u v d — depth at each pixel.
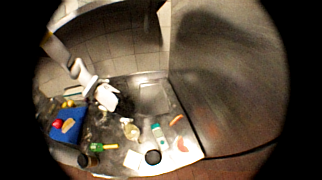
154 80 0.705
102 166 0.180
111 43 0.446
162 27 0.471
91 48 0.407
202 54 0.243
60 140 0.160
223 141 0.168
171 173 0.618
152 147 0.296
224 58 0.159
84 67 0.223
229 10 0.089
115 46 0.471
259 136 0.062
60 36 0.205
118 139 0.307
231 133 0.144
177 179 0.544
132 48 0.521
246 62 0.101
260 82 0.075
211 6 0.129
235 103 0.141
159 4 0.284
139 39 0.492
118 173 0.177
